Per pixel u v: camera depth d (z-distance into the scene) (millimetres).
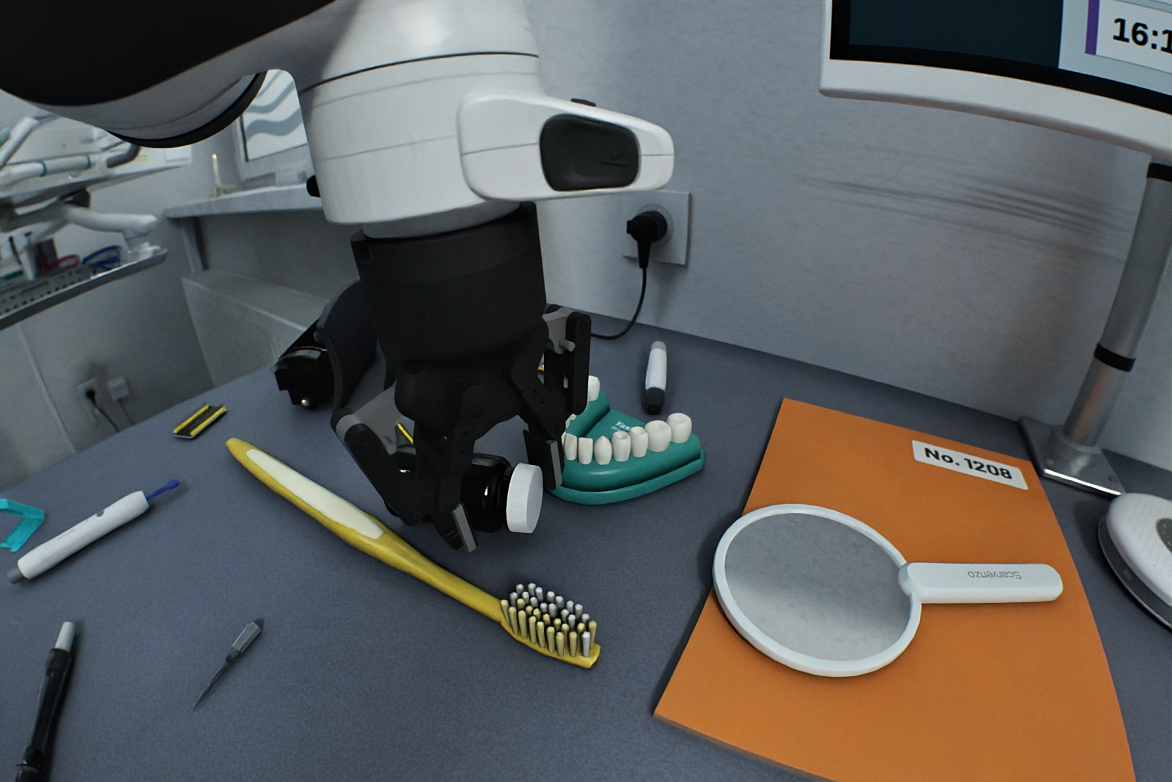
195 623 193
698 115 445
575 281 625
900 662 176
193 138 158
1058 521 247
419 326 161
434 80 113
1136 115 93
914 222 371
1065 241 292
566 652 194
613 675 191
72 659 153
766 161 429
